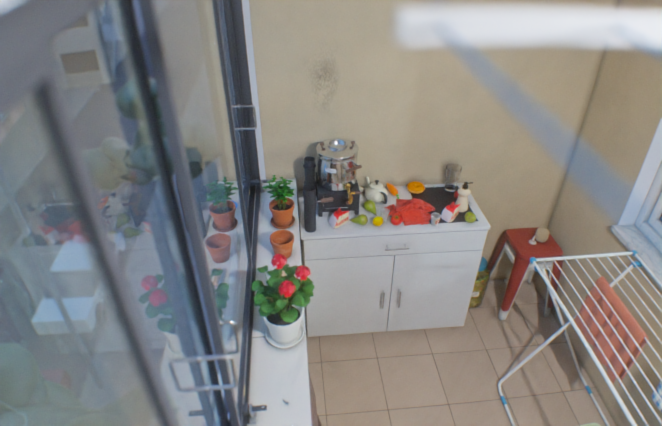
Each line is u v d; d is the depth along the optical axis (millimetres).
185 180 870
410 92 2433
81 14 411
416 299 2729
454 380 2671
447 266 2592
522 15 334
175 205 922
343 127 2516
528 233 2931
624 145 2286
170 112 790
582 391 2597
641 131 2156
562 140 190
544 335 2926
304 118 2465
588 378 2665
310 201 2297
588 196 2616
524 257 2763
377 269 2558
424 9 330
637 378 2249
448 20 332
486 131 2611
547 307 2999
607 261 2474
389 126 2538
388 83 2394
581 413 2486
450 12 329
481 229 2463
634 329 1829
